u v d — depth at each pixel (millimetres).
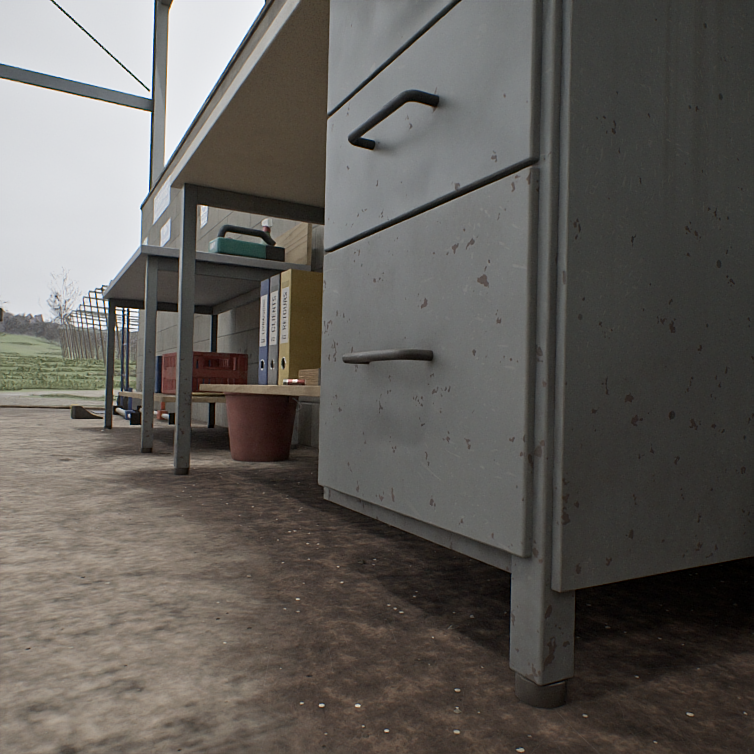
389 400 730
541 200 533
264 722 492
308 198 1969
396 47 739
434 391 649
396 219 731
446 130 643
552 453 525
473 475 588
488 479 568
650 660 625
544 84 534
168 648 626
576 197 525
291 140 1511
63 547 1001
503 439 552
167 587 815
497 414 560
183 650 622
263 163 1670
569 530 521
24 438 2906
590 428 533
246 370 2933
